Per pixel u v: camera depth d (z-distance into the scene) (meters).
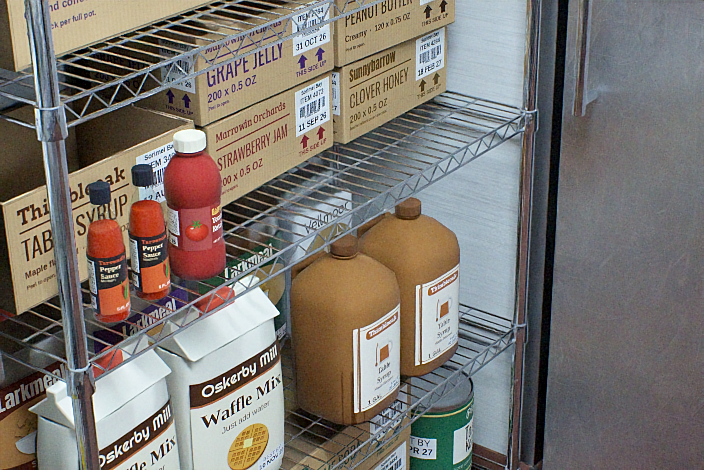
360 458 2.408
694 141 2.174
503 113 2.406
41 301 1.744
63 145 1.486
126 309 1.693
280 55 2.019
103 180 1.777
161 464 1.875
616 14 2.178
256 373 1.983
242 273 1.813
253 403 1.995
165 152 1.858
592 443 2.518
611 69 2.218
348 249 2.149
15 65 1.562
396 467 2.534
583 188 2.332
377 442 2.444
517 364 2.539
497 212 2.491
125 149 1.988
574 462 2.561
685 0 2.098
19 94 2.012
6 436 1.927
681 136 2.185
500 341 2.471
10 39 1.550
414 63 2.308
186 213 1.747
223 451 1.972
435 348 2.339
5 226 1.664
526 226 2.418
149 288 1.730
